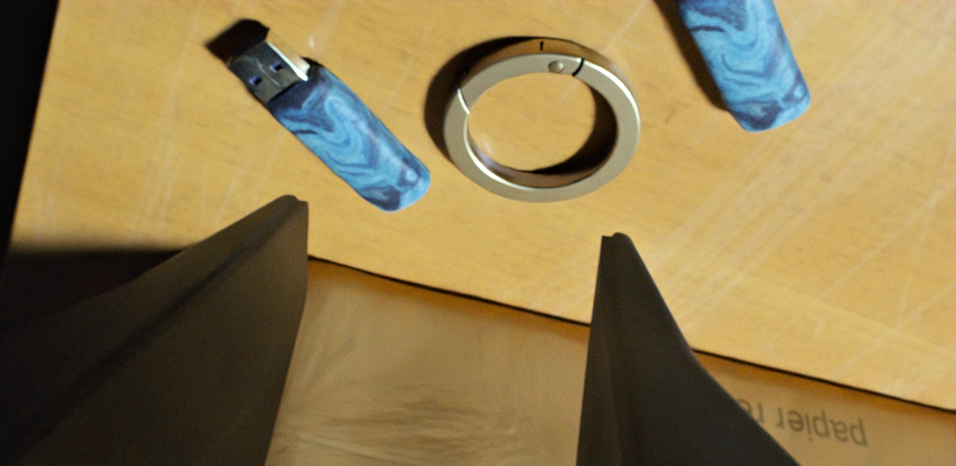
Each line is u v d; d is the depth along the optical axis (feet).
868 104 0.696
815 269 0.820
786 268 0.820
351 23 0.665
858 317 0.861
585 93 0.699
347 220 0.801
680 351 0.249
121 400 0.226
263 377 0.315
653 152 0.736
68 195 0.793
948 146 0.720
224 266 0.281
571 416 0.805
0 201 5.168
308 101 0.678
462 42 0.672
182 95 0.715
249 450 0.311
